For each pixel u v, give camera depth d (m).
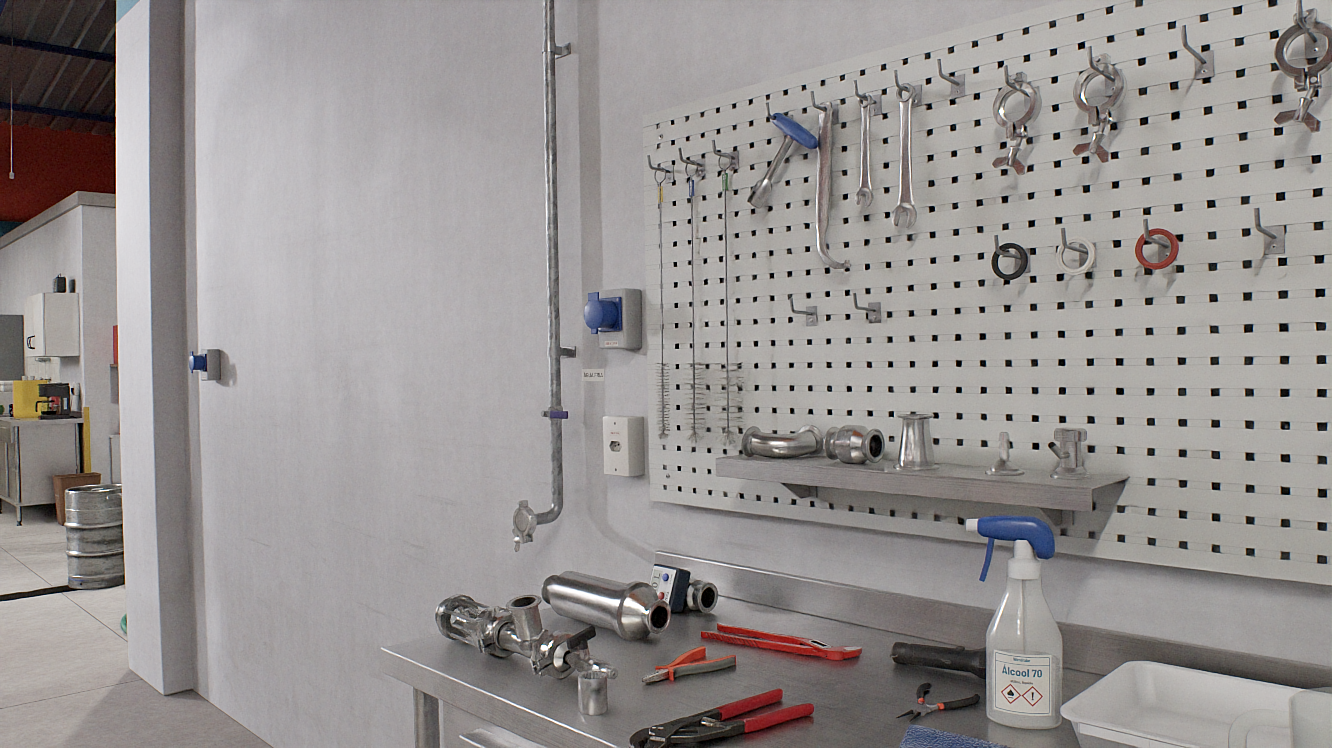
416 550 2.539
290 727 3.167
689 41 1.791
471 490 2.343
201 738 3.355
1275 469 1.087
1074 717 0.976
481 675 1.310
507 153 2.212
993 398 1.341
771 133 1.617
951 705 1.144
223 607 3.586
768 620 1.562
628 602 1.454
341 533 2.853
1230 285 1.119
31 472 8.059
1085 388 1.248
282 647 3.194
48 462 8.154
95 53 10.087
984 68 1.340
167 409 3.817
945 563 1.431
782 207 1.604
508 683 1.276
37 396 8.543
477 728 1.282
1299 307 1.066
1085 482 1.158
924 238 1.415
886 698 1.189
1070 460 1.197
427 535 2.496
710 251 1.722
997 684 1.092
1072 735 1.051
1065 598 1.300
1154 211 1.181
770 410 1.631
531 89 2.143
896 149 1.445
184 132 3.813
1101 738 0.966
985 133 1.341
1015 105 1.308
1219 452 1.157
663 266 1.810
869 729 1.091
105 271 8.461
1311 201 1.055
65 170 11.951
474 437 2.329
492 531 2.282
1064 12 1.255
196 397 3.747
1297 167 1.064
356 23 2.737
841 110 1.515
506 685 1.268
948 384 1.391
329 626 2.928
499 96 2.231
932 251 1.405
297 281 3.044
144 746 3.277
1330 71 1.037
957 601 1.417
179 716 3.570
